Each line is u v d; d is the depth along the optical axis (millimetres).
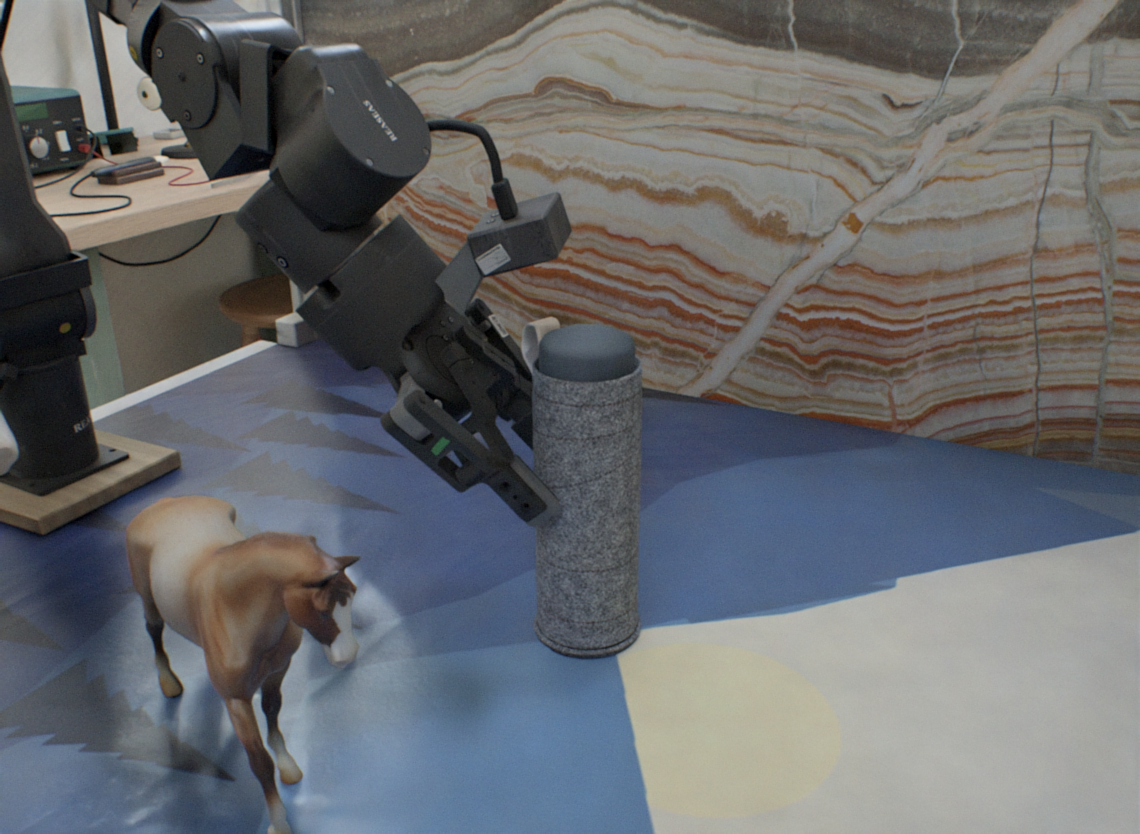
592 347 548
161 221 1523
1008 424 858
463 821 497
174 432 914
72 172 1765
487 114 976
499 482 562
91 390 1525
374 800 510
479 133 508
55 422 780
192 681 595
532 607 662
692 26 859
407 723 561
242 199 1651
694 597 671
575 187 961
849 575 694
